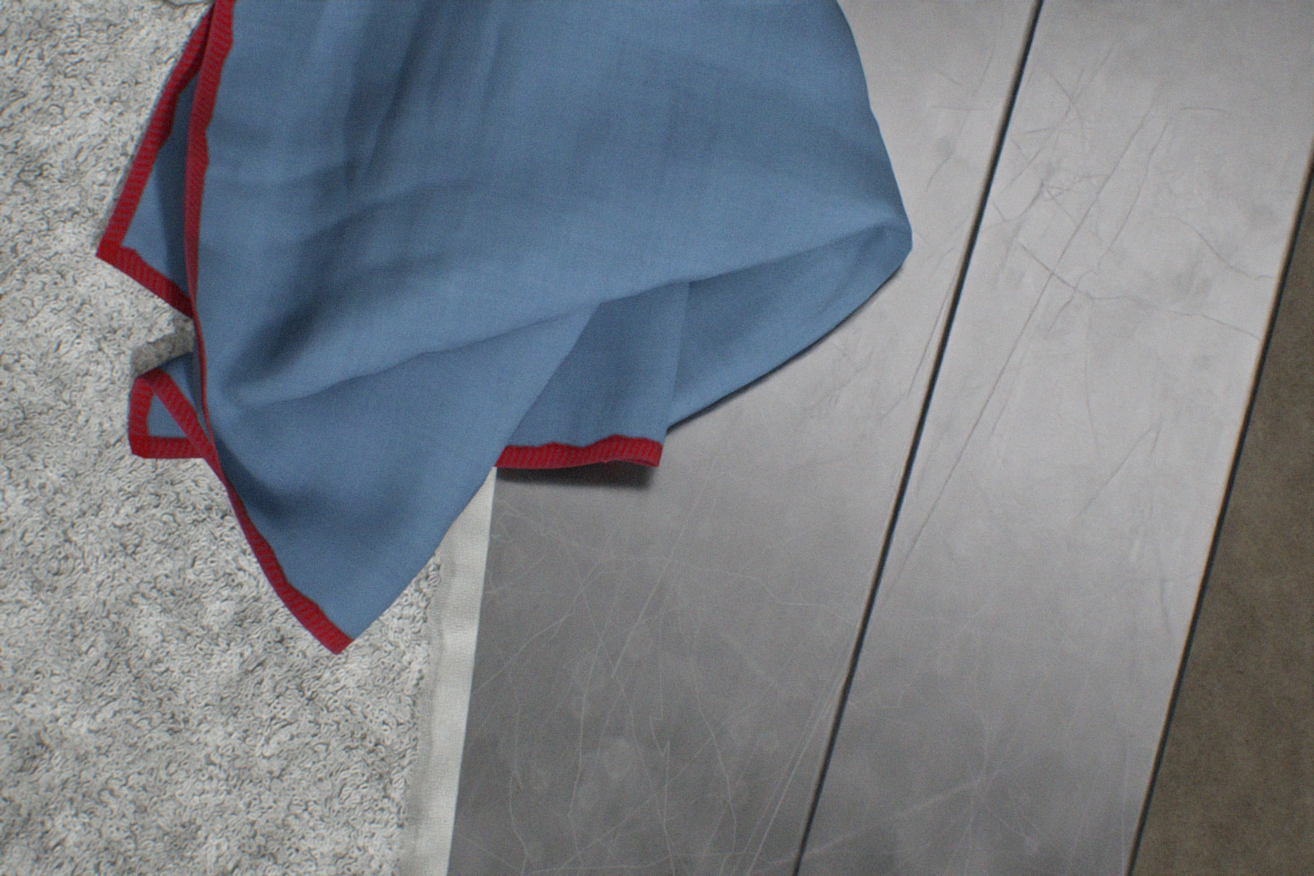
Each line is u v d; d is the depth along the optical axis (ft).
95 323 1.919
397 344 1.853
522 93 1.883
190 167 1.883
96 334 1.918
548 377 1.891
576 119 1.883
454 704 1.876
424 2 1.933
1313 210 4.897
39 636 1.880
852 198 1.895
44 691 1.873
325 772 1.866
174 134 1.940
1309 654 4.755
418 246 1.854
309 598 1.837
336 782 1.865
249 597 1.887
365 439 1.880
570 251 1.855
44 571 1.888
